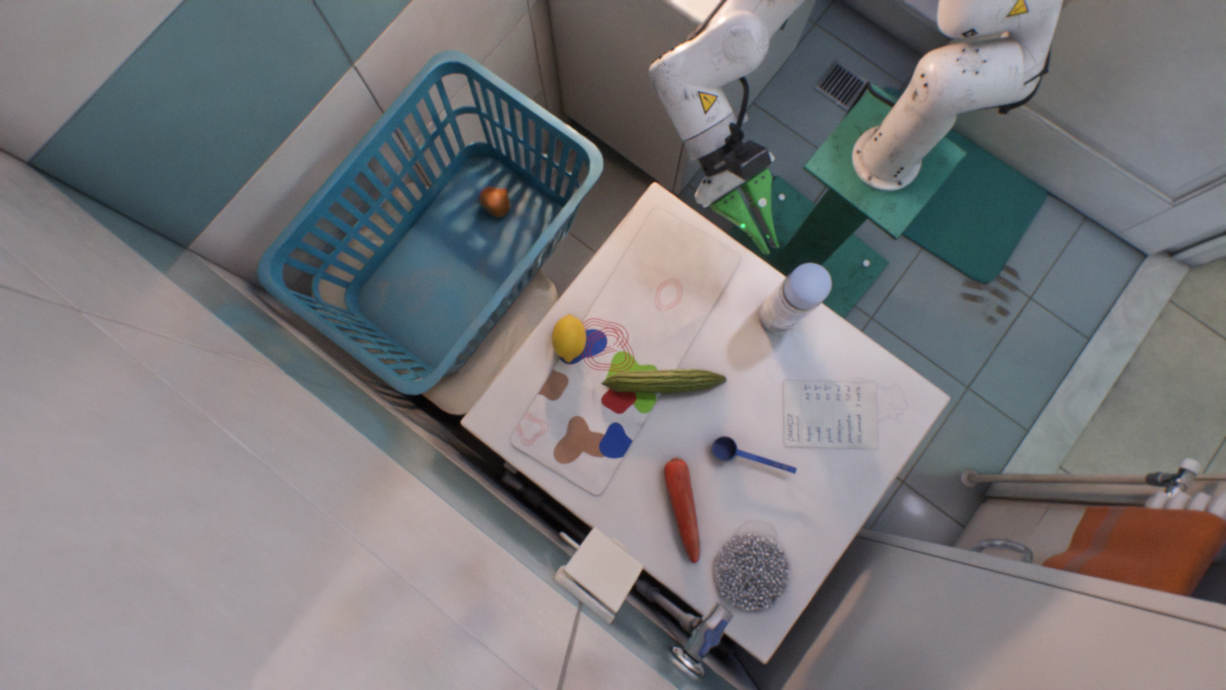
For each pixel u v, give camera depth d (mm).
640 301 1132
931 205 2046
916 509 1916
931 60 1010
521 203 1412
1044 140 1903
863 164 1291
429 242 1398
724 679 979
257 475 415
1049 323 2001
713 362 1119
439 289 1382
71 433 302
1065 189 2007
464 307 1377
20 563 209
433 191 1396
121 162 889
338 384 932
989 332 1996
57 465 272
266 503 386
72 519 247
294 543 363
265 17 932
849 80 2111
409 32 1200
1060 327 2000
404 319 1372
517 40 1521
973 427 1953
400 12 1148
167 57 849
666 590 1560
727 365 1119
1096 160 1852
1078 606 620
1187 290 2020
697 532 1052
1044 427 1949
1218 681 460
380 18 1118
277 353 822
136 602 231
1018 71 998
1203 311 2010
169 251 941
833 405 1108
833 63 2120
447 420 1542
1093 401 1961
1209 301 2015
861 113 1318
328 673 274
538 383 1112
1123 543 1177
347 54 1108
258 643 259
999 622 703
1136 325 1997
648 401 1106
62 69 754
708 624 875
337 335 1117
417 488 693
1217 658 472
